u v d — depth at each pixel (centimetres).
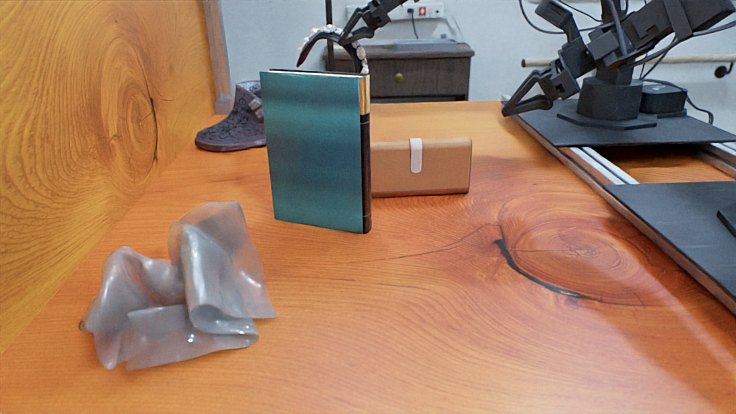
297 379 50.8
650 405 46.9
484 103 152.2
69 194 69.4
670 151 110.0
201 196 93.1
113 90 83.5
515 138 120.6
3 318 55.6
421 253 72.8
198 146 116.4
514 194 91.0
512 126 129.7
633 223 79.1
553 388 49.1
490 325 57.9
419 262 70.6
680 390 48.5
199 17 133.9
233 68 213.3
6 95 57.3
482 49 212.3
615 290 63.6
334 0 203.3
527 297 62.6
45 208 63.9
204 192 94.7
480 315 59.6
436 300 62.4
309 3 203.6
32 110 61.9
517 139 119.9
